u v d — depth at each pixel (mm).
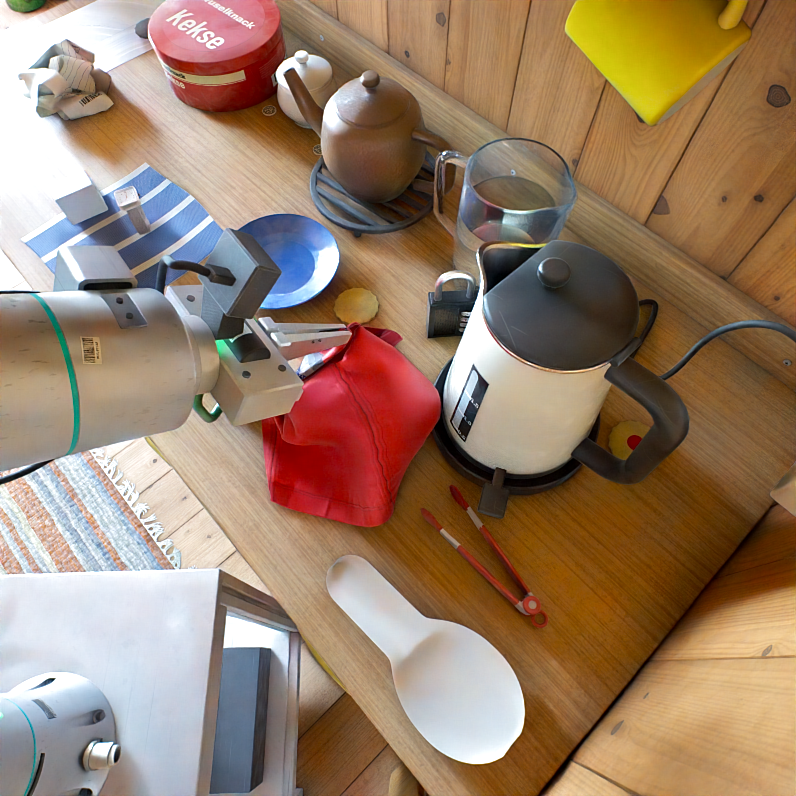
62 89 798
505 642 518
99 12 959
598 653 513
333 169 683
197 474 594
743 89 488
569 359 398
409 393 524
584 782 420
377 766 1235
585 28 379
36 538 1461
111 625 668
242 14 817
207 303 381
